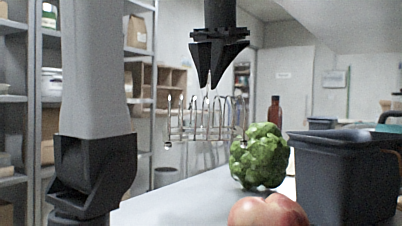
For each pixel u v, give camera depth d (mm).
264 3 4570
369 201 464
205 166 3867
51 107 1968
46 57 2187
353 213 440
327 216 447
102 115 307
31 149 1667
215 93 4262
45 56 2181
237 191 642
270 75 5317
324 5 559
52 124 1911
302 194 482
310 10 592
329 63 5068
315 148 442
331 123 1422
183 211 518
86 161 295
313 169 461
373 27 708
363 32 760
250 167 633
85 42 296
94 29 301
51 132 1898
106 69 315
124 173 319
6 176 1625
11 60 1990
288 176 784
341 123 1776
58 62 2266
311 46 4933
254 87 5550
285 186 691
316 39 5172
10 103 1997
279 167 632
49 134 1886
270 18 5383
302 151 474
